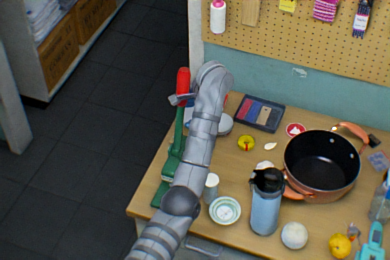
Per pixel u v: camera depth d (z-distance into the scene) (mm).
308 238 1762
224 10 1864
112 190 2907
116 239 2721
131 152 3073
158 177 1904
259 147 1999
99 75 3464
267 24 1894
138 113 3263
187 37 3716
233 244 1743
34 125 3188
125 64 3533
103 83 3419
